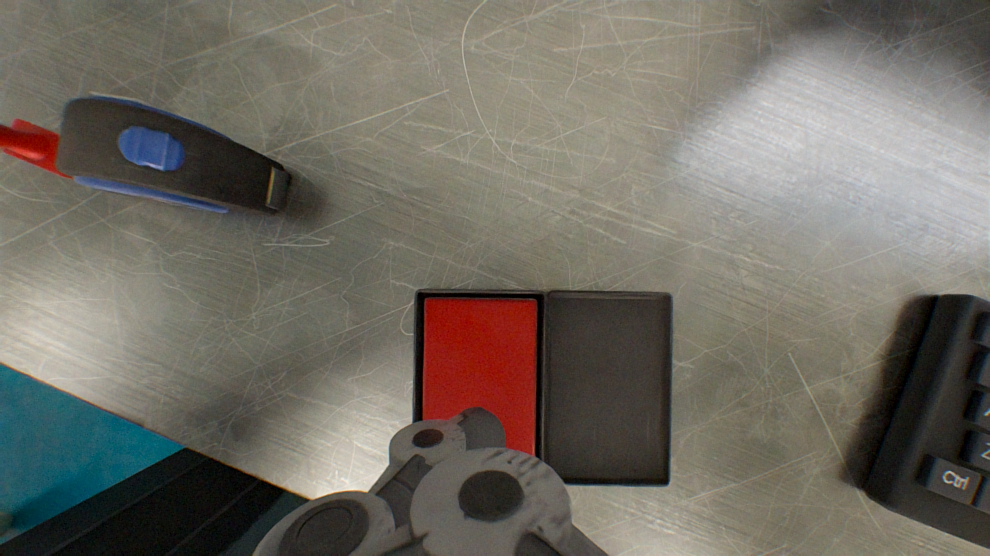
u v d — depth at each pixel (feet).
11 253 0.629
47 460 3.440
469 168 0.621
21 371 0.627
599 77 0.620
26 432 3.447
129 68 0.631
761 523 0.606
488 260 0.618
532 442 0.565
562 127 0.620
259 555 0.211
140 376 0.623
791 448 0.607
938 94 0.612
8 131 0.529
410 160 0.622
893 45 0.614
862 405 0.607
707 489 0.608
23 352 0.627
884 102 0.613
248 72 0.628
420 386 0.593
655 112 0.618
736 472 0.608
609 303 0.602
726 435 0.609
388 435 0.616
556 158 0.619
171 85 0.630
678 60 0.619
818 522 0.605
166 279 0.625
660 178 0.616
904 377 0.606
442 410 0.567
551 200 0.618
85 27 0.633
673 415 0.611
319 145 0.625
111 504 1.502
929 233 0.609
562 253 0.617
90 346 0.625
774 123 0.615
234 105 0.628
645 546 0.608
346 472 0.617
